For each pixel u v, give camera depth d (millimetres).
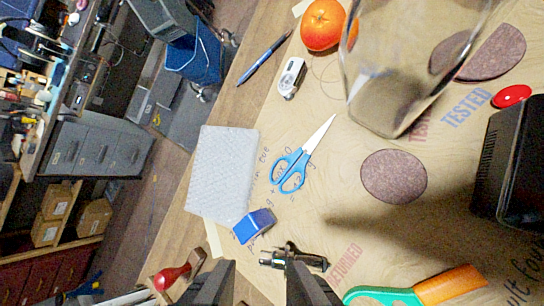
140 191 1856
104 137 1486
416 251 200
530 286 163
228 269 67
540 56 181
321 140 264
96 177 1538
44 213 1617
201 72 1275
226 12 1677
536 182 137
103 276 1924
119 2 1216
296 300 59
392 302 195
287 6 326
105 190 2096
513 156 146
